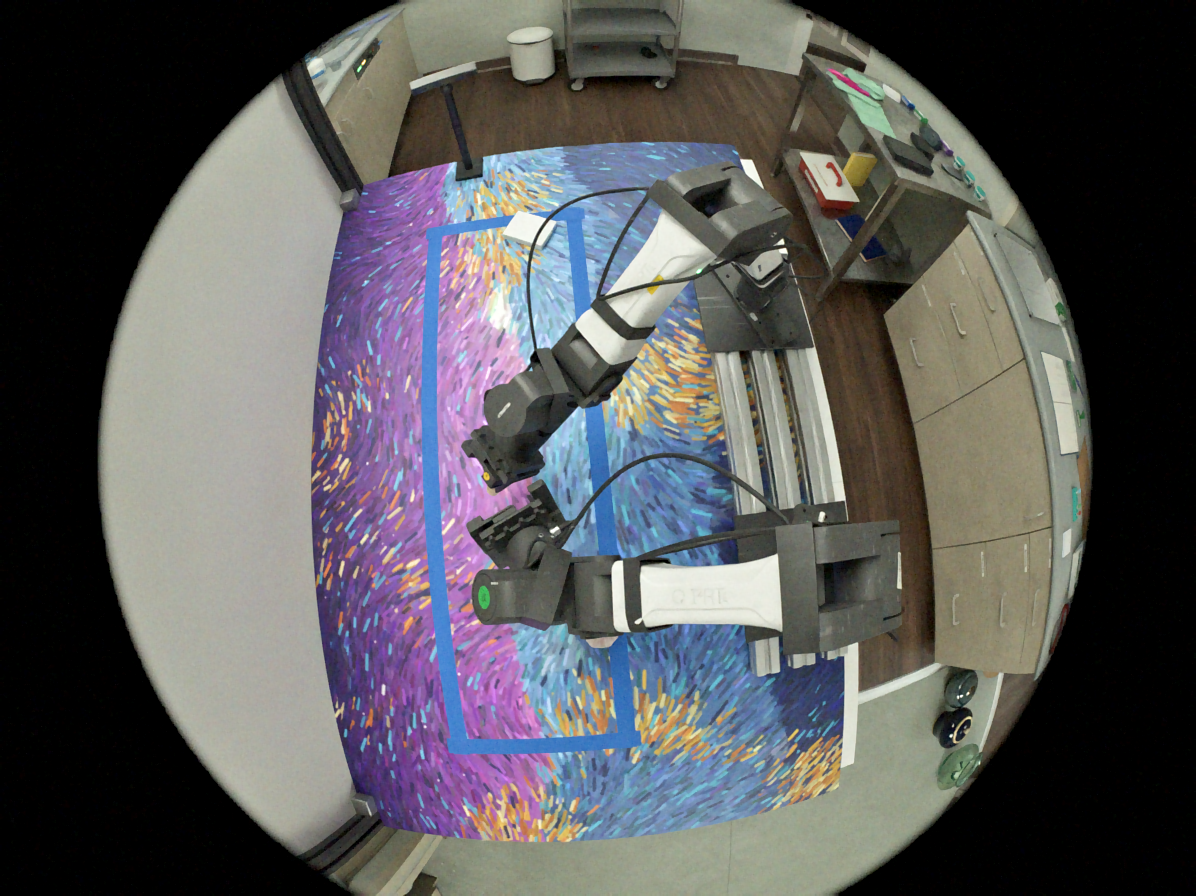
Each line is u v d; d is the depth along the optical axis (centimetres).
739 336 81.9
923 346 151.1
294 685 63.2
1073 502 79.3
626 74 202.0
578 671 75.7
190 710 33.3
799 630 32.6
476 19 174.8
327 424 84.1
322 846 45.8
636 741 73.1
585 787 71.3
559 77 219.9
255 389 64.7
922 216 157.3
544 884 140.3
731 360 81.9
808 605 32.4
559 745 73.0
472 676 75.5
